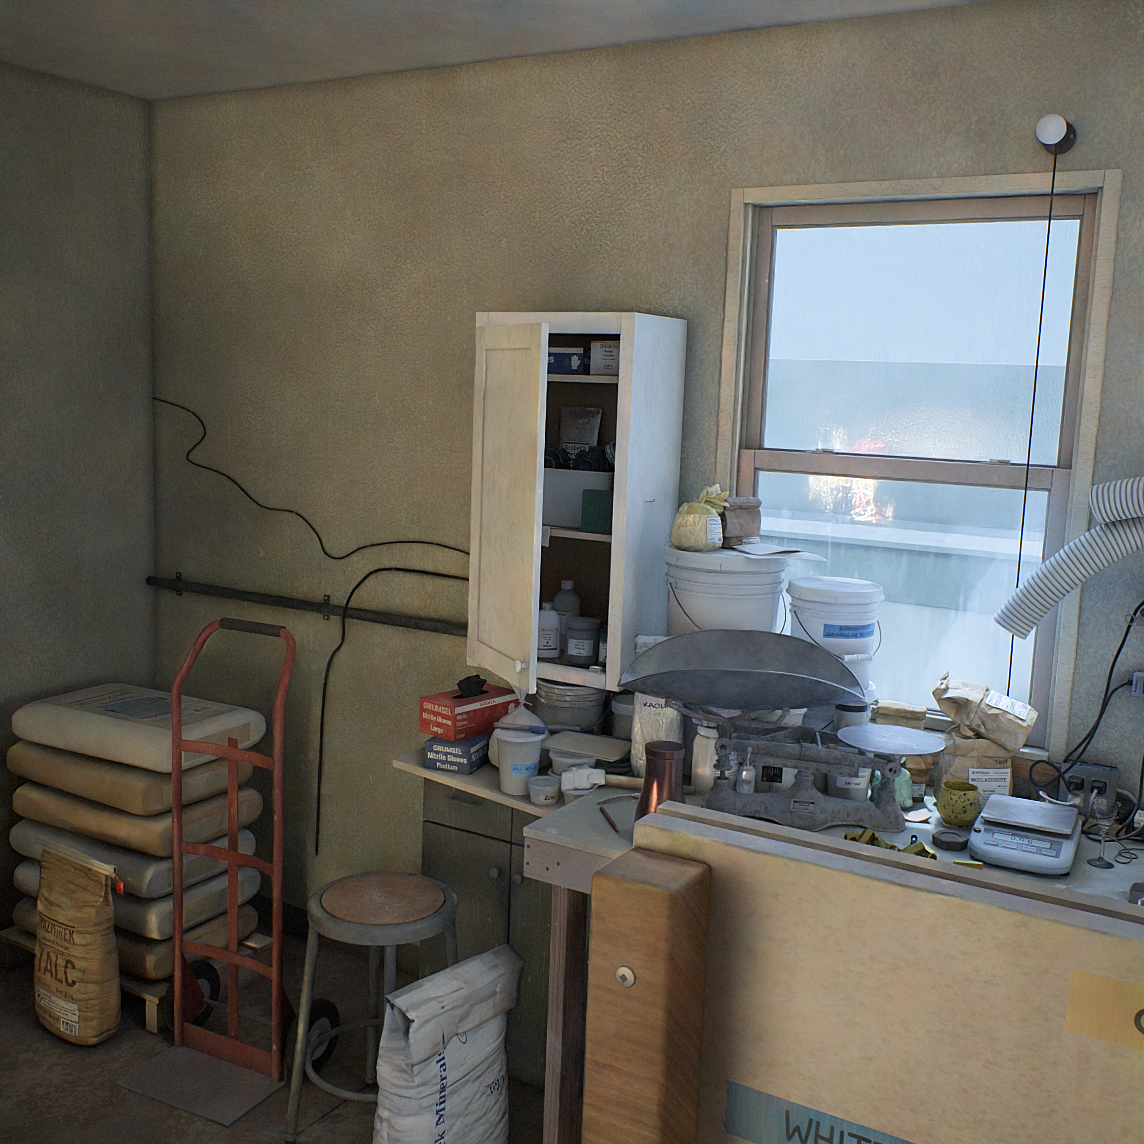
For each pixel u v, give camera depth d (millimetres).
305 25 3133
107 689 3918
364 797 3930
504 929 3218
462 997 2643
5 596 3830
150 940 3572
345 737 3944
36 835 3529
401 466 3716
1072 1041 457
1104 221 2668
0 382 3739
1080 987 453
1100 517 2586
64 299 3896
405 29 3135
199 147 4002
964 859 2524
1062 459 2830
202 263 4048
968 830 2694
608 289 3300
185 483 4195
